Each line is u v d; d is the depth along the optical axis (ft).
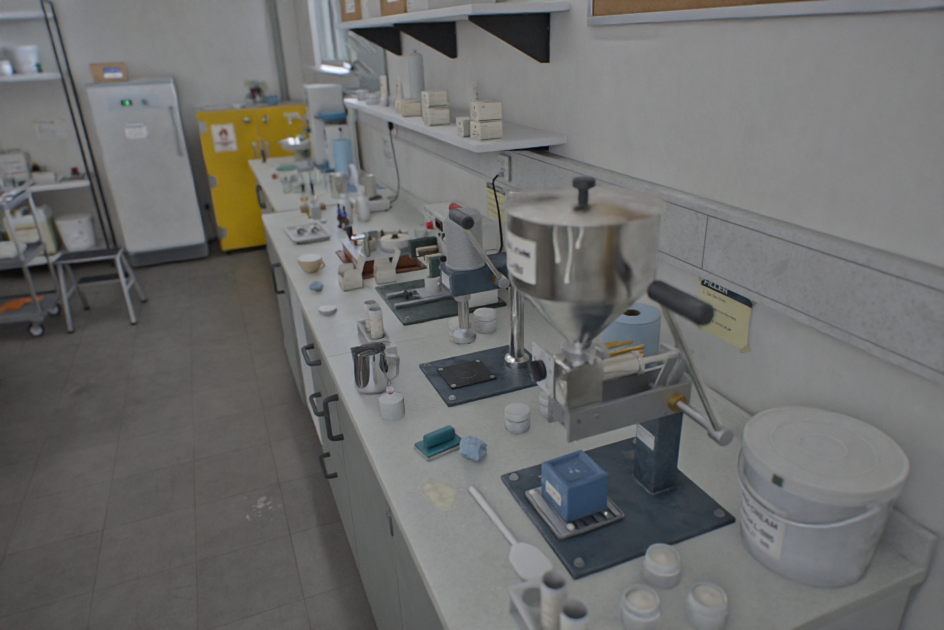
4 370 12.426
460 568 3.459
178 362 12.450
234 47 18.517
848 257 3.361
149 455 9.655
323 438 7.950
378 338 5.749
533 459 4.313
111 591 7.266
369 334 5.837
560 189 3.341
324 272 7.936
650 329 4.693
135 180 16.895
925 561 3.309
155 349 13.025
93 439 10.110
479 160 7.678
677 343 2.982
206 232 20.018
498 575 3.405
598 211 2.891
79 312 15.018
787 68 3.668
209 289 16.089
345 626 6.712
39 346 13.374
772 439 3.341
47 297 14.587
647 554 3.310
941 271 3.016
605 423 3.501
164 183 17.176
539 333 6.102
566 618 2.629
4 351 13.216
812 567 3.198
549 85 6.146
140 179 16.931
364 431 4.698
